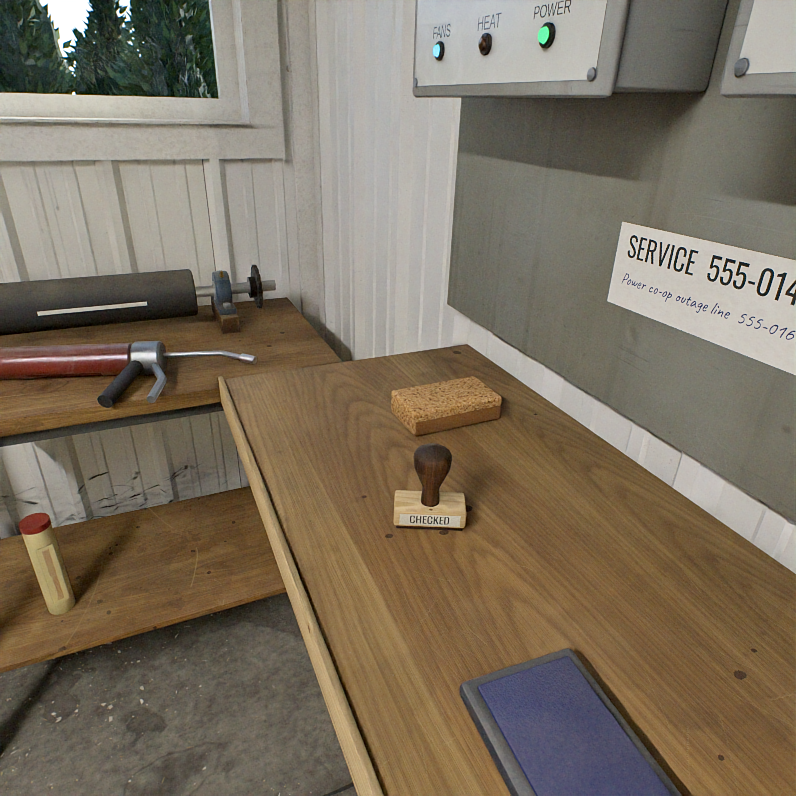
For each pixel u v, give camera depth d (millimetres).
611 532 484
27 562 1383
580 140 558
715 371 463
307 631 397
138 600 1286
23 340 1199
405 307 1098
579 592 423
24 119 1147
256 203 1427
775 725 334
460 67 541
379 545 463
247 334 1260
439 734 325
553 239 618
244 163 1374
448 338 921
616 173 524
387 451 589
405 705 340
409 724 330
